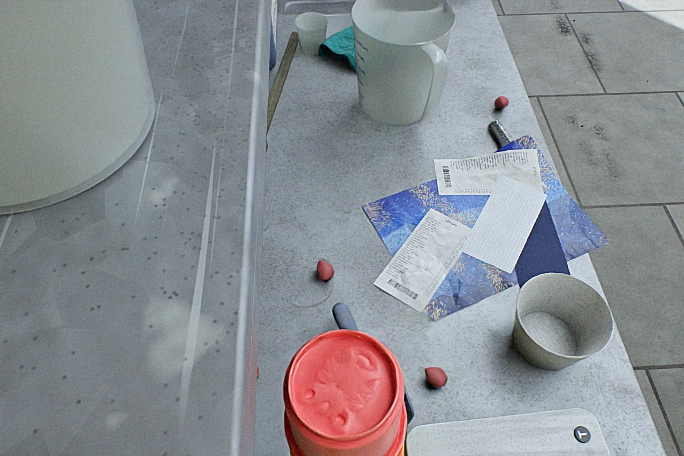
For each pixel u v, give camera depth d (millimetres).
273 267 748
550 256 759
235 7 274
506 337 688
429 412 632
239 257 185
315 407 298
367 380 305
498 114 933
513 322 701
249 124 224
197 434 151
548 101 2273
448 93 964
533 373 660
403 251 763
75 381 160
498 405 637
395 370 303
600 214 1921
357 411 296
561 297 679
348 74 994
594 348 625
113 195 201
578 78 2363
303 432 291
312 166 859
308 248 767
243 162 212
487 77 991
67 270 182
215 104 231
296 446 347
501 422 608
